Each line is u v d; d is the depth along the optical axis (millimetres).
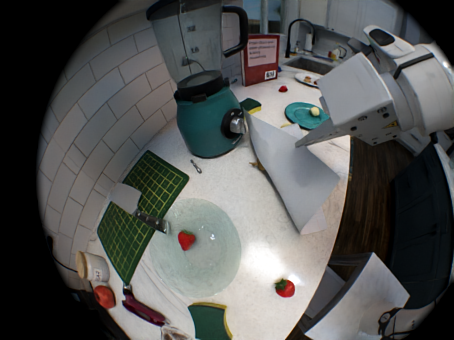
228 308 170
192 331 127
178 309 155
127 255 197
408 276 397
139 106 297
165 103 389
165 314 139
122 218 245
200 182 309
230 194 294
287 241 242
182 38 116
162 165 333
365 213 1131
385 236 967
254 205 281
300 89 561
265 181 310
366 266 322
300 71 732
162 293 169
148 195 285
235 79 593
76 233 127
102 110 179
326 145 369
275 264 219
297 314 160
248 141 373
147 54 215
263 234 250
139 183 303
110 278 144
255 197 290
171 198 284
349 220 1111
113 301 97
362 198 1220
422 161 708
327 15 833
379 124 87
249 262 222
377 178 1345
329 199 284
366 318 183
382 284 262
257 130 272
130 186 293
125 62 167
